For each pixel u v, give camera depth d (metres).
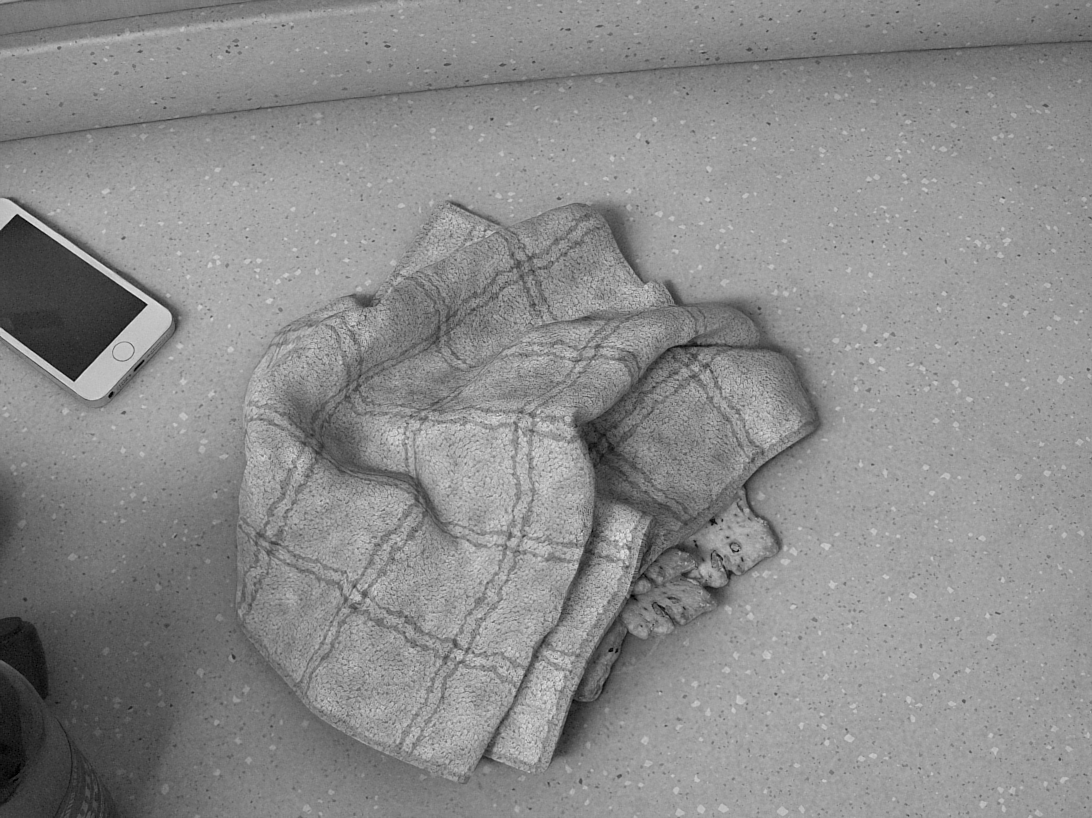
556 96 0.940
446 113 0.936
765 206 0.907
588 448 0.810
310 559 0.774
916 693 0.791
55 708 0.793
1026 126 0.929
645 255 0.895
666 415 0.814
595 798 0.773
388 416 0.796
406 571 0.764
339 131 0.932
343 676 0.755
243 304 0.886
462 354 0.846
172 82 0.910
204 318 0.883
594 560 0.776
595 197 0.911
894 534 0.826
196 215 0.911
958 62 0.949
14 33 0.880
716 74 0.945
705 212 0.906
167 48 0.887
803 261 0.892
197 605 0.815
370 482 0.768
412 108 0.938
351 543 0.767
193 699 0.795
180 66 0.900
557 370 0.794
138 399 0.864
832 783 0.773
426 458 0.781
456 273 0.830
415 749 0.750
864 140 0.925
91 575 0.823
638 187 0.913
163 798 0.775
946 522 0.828
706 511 0.809
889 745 0.781
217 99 0.926
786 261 0.893
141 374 0.870
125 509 0.837
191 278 0.894
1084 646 0.799
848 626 0.806
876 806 0.768
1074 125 0.929
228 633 0.809
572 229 0.867
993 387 0.859
